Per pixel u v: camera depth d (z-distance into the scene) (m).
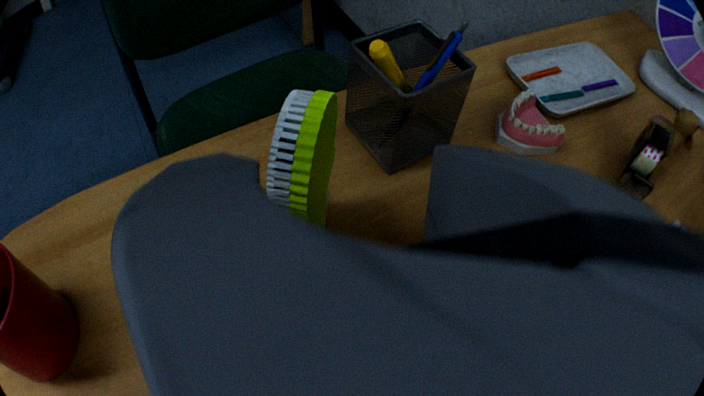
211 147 0.407
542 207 0.074
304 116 0.222
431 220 0.127
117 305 0.316
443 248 0.063
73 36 1.692
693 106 0.468
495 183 0.089
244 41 1.662
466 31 1.065
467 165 0.097
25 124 1.393
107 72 1.549
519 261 0.053
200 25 0.717
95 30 1.711
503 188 0.087
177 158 0.398
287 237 0.053
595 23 0.578
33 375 0.254
